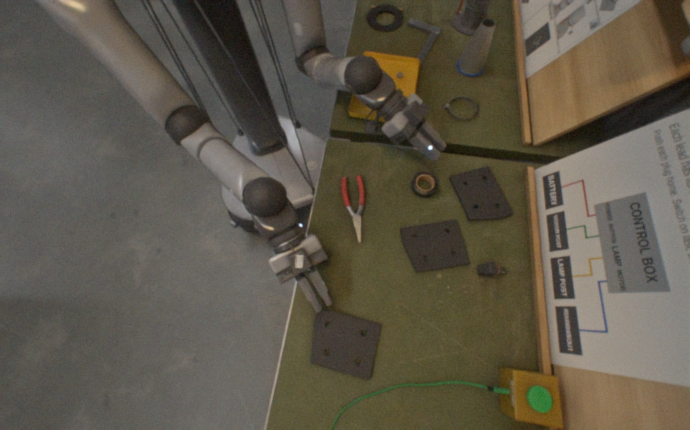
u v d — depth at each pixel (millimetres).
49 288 1490
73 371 1350
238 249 1554
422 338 595
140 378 1335
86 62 2067
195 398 1303
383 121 789
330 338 588
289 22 750
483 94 825
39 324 1427
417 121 612
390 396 558
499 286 630
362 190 703
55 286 1494
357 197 712
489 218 678
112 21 558
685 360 427
